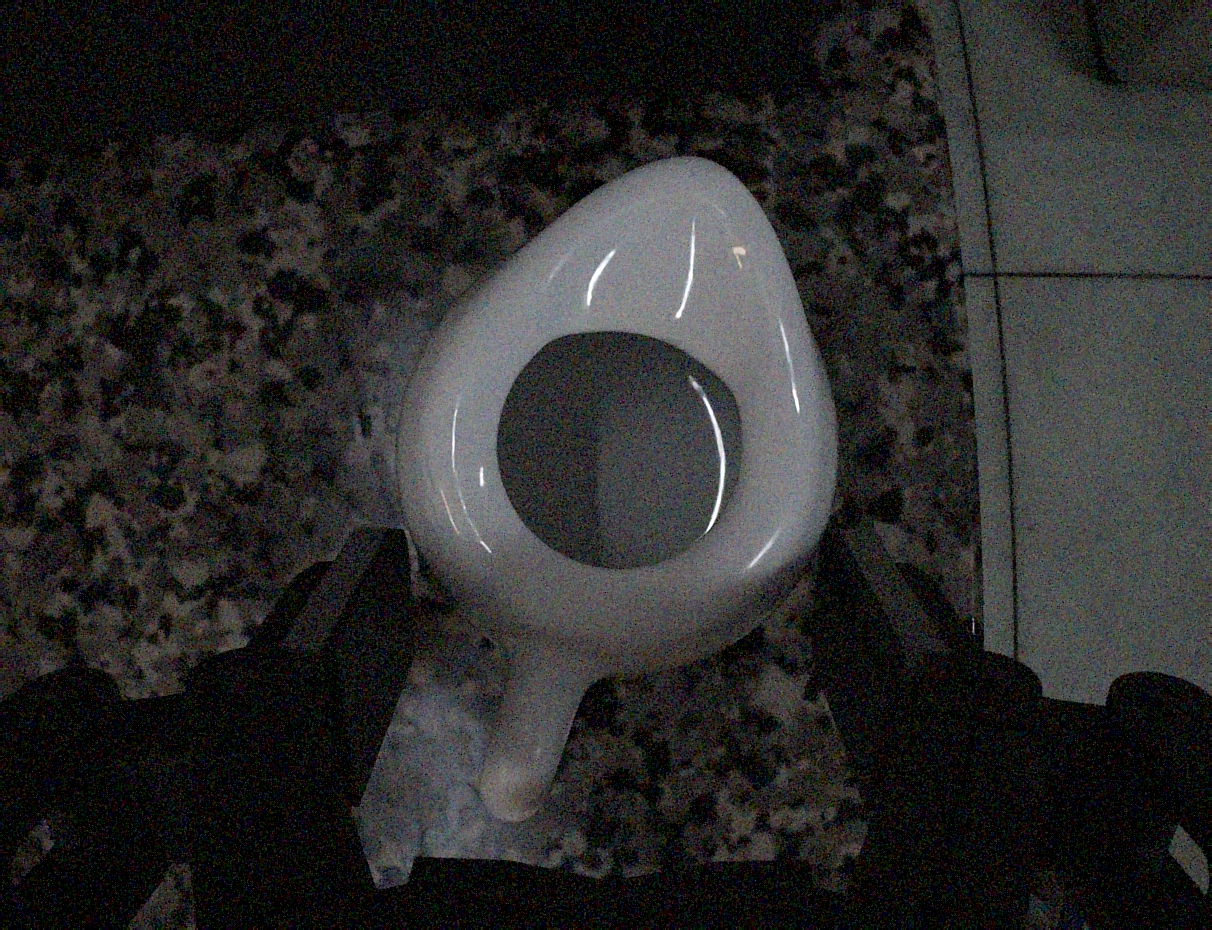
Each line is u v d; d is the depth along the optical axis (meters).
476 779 0.169
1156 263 1.110
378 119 0.175
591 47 0.146
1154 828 0.080
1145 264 1.111
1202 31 0.880
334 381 0.173
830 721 0.168
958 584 0.168
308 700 0.087
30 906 0.082
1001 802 0.063
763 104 0.173
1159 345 1.106
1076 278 1.113
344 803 0.065
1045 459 1.105
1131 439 1.102
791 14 0.135
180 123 0.163
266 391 0.173
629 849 0.168
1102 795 0.081
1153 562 1.095
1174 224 1.112
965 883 0.055
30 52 0.128
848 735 0.113
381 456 0.172
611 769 0.169
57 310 0.176
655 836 0.168
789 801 0.167
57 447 0.174
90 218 0.176
